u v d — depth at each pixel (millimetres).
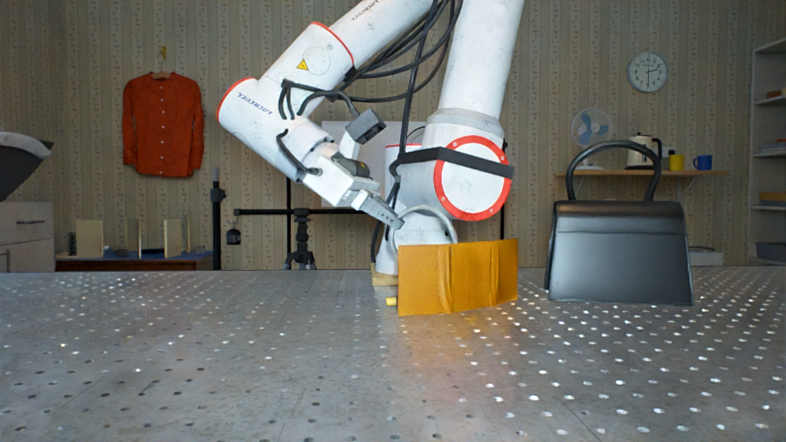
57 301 682
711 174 3081
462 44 720
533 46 3296
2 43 2644
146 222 3228
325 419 324
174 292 745
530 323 566
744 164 3396
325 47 674
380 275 815
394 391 370
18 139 2126
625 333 525
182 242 3244
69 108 3176
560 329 541
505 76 727
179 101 3144
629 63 3323
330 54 678
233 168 3239
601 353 459
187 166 3172
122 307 646
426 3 844
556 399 356
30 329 540
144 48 3182
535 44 3296
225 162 3235
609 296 672
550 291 687
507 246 676
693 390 372
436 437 305
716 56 3356
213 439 298
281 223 3268
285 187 3260
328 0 3223
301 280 849
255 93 661
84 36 3162
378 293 738
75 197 3201
